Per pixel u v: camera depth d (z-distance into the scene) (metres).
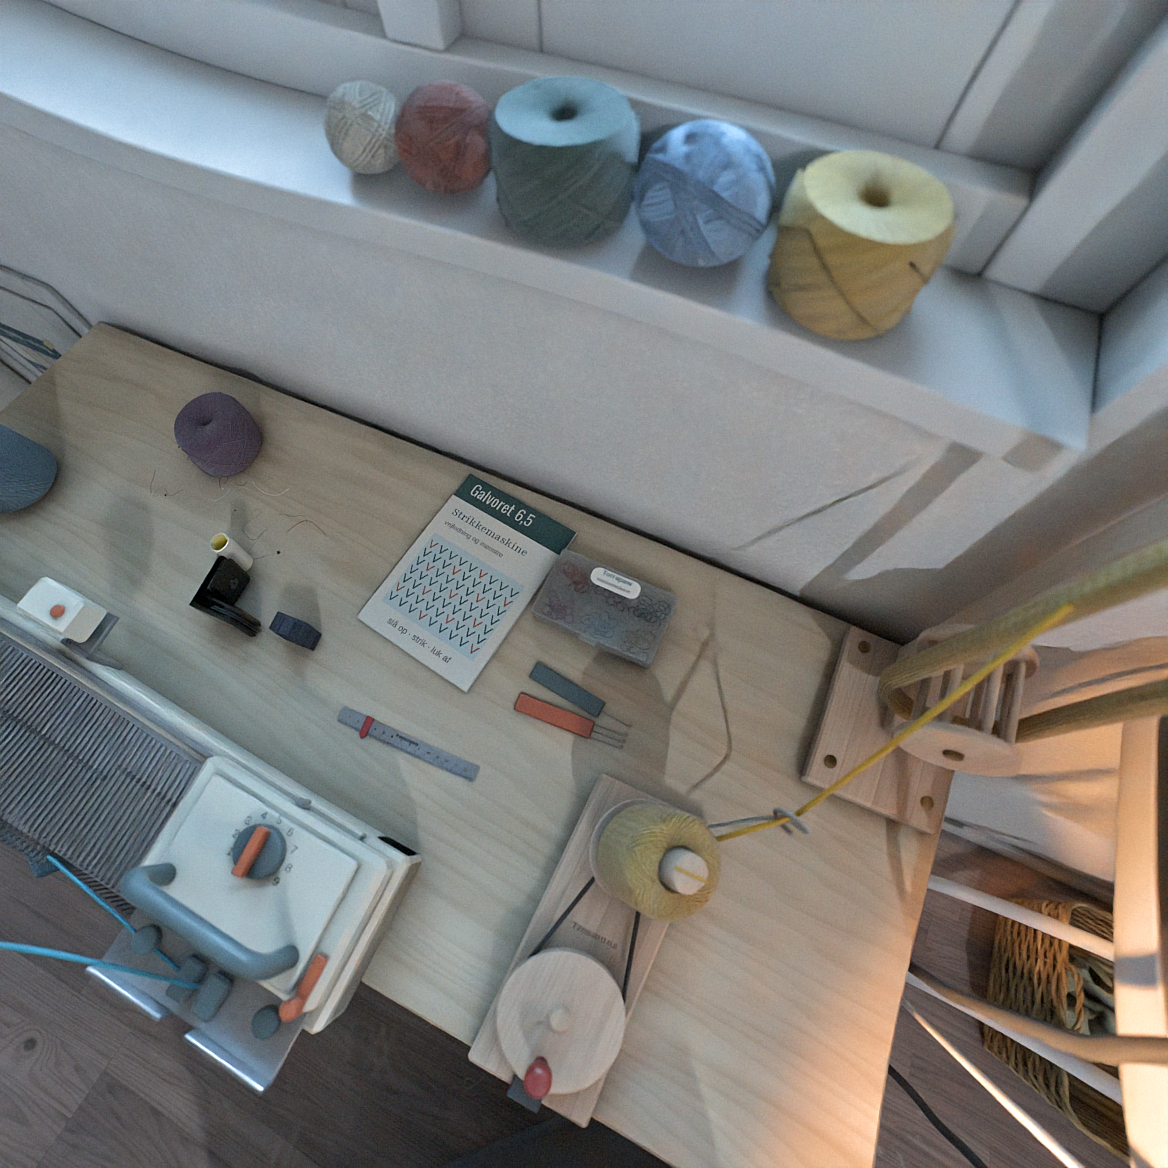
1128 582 0.248
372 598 0.624
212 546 0.601
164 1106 1.015
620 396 0.487
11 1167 1.000
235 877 0.423
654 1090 0.447
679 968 0.484
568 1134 0.895
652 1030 0.465
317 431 0.721
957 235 0.331
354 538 0.659
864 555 0.519
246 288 0.587
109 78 0.456
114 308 0.785
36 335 1.038
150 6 0.445
